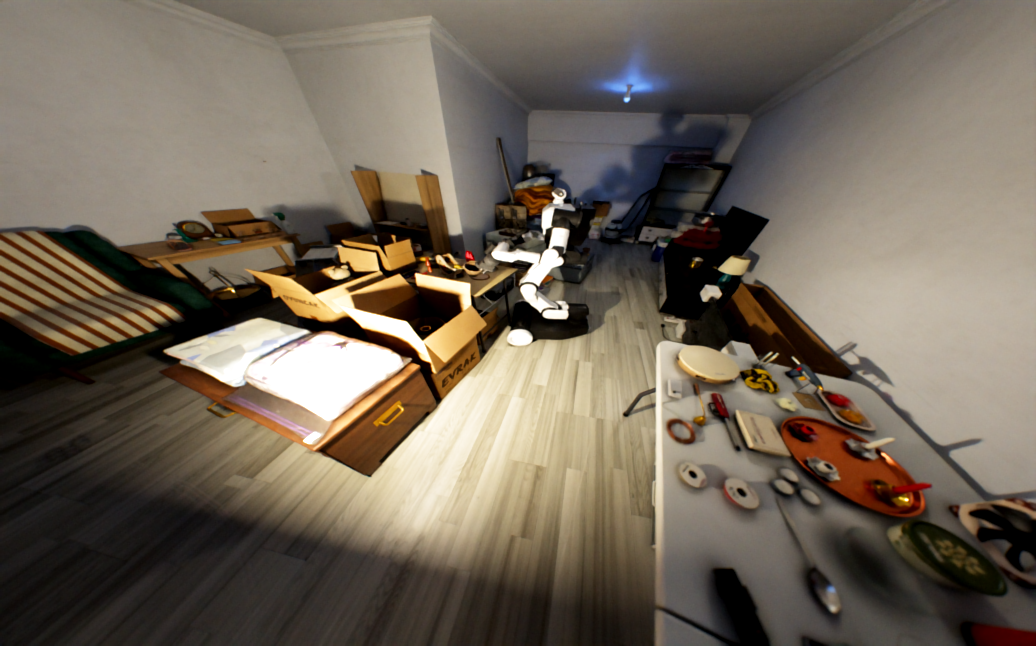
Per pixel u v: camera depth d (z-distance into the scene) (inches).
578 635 29.53
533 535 37.39
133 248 69.23
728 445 26.65
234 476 42.22
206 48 72.20
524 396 60.13
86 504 37.95
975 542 20.30
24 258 55.17
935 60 45.44
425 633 29.11
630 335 85.24
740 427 28.40
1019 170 29.71
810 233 61.36
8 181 55.58
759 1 52.07
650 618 30.94
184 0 63.22
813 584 17.61
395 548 35.37
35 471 41.40
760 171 105.46
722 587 16.87
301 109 94.50
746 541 19.62
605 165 178.31
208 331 75.74
